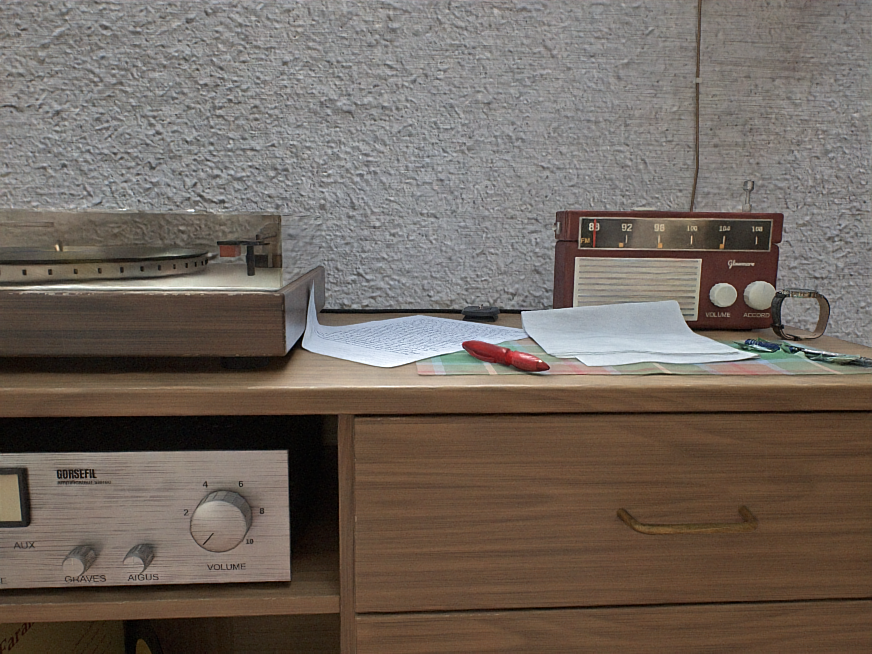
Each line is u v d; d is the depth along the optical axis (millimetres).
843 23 977
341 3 922
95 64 911
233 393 529
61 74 910
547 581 580
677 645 599
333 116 945
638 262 824
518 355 596
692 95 978
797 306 1041
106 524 581
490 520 567
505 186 978
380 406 540
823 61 984
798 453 578
